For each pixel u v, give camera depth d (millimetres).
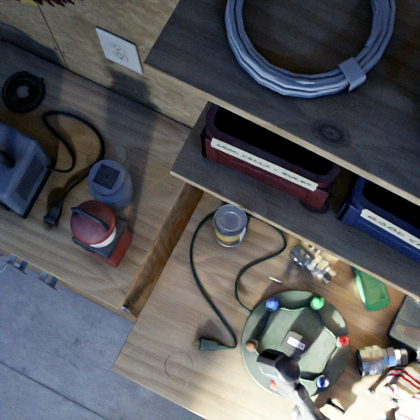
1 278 2567
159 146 1733
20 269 1986
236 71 766
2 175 1560
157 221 1718
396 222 1023
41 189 1715
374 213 1024
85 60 1632
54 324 2554
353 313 1791
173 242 2013
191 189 1879
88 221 1472
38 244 1715
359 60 747
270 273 1799
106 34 1412
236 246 1804
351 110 762
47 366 2543
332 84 743
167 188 1724
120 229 1567
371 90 764
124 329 2552
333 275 1744
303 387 1607
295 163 1137
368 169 757
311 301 1761
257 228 1808
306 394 1617
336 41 768
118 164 1590
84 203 1485
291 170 1029
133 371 1781
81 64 1671
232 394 1776
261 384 1766
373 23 763
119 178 1588
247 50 748
